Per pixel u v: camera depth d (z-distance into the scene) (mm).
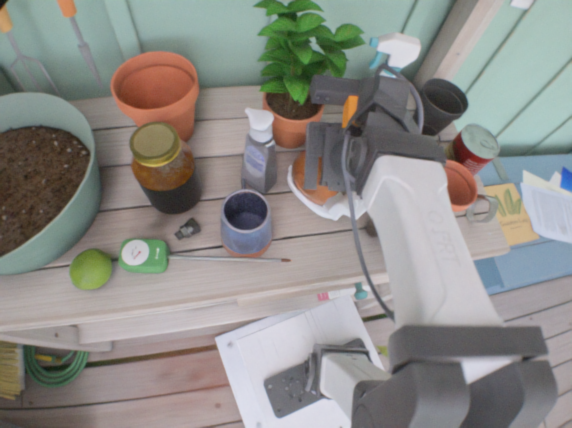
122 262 498
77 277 461
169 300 519
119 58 616
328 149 460
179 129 584
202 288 534
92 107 648
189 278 538
